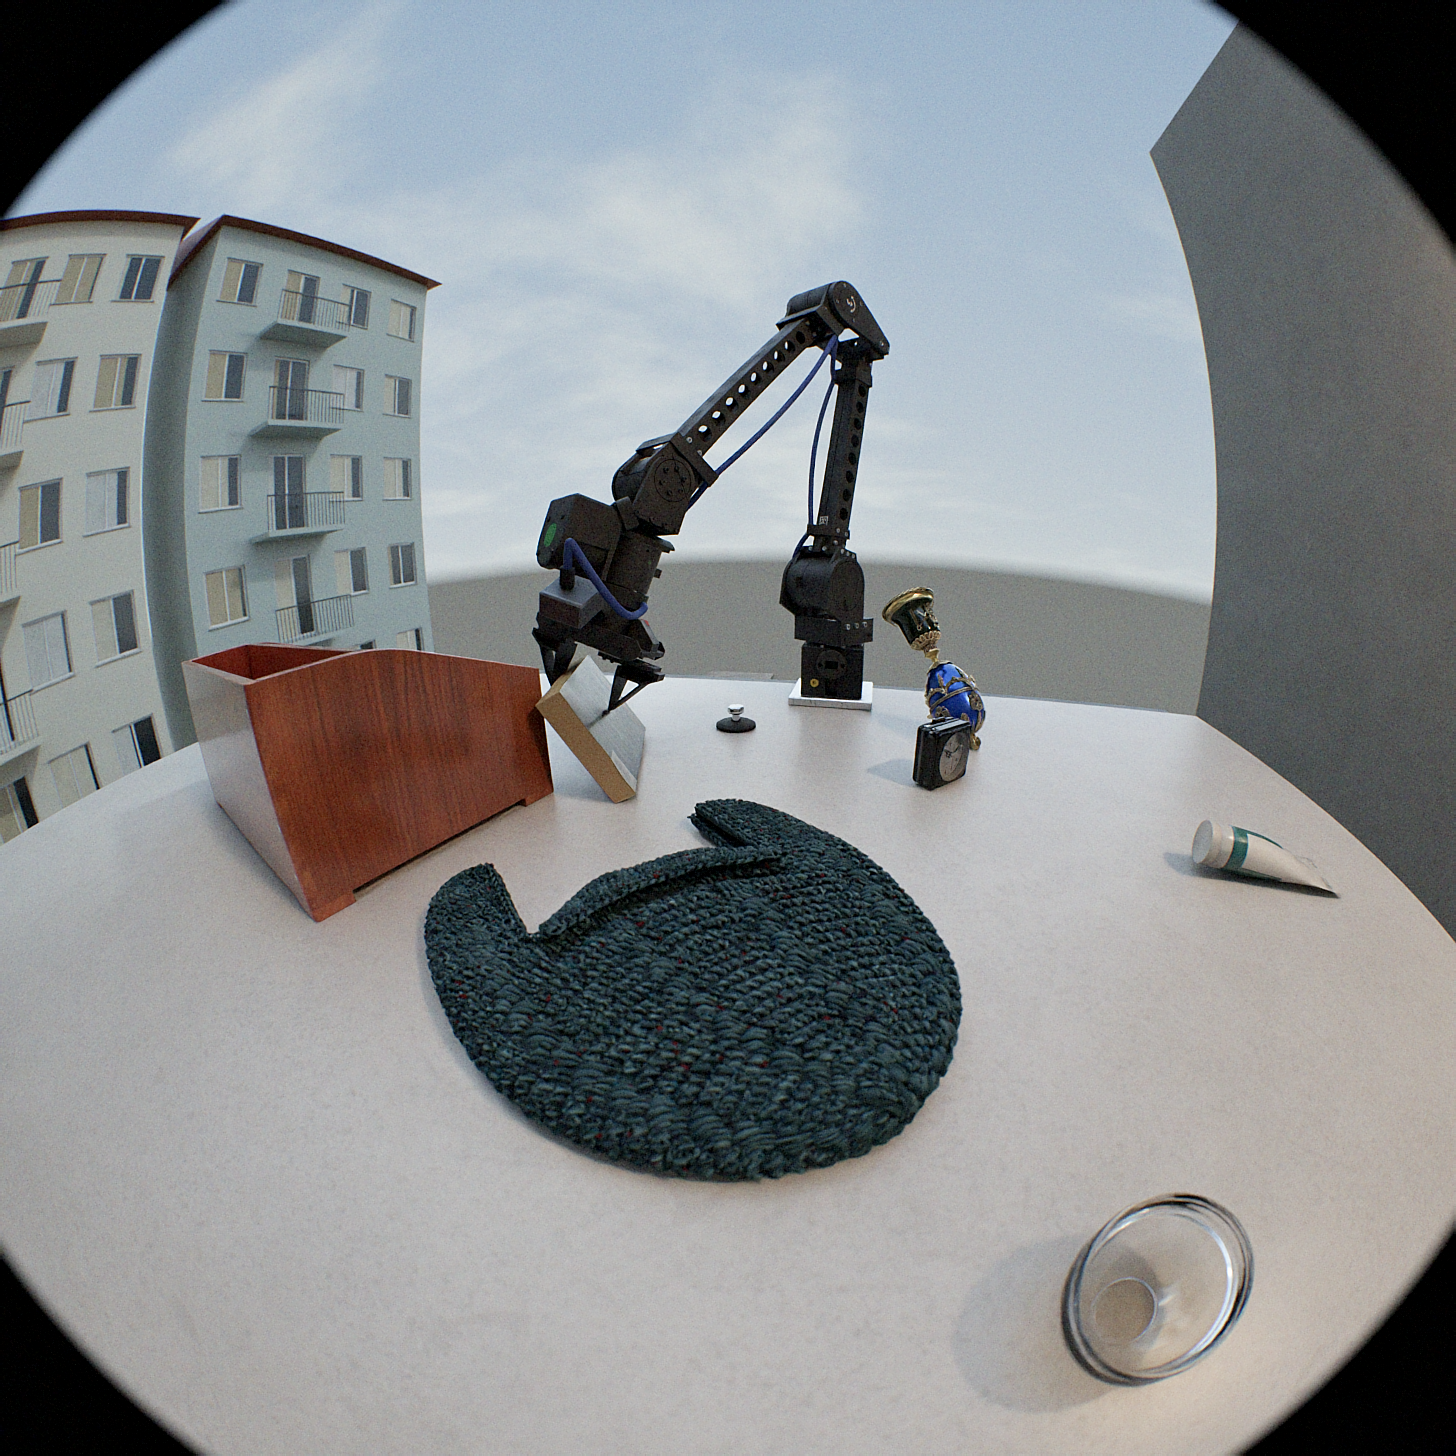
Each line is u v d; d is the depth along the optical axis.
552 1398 0.075
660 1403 0.078
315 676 0.286
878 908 0.289
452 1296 0.106
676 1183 0.165
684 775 0.538
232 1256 0.081
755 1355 0.096
